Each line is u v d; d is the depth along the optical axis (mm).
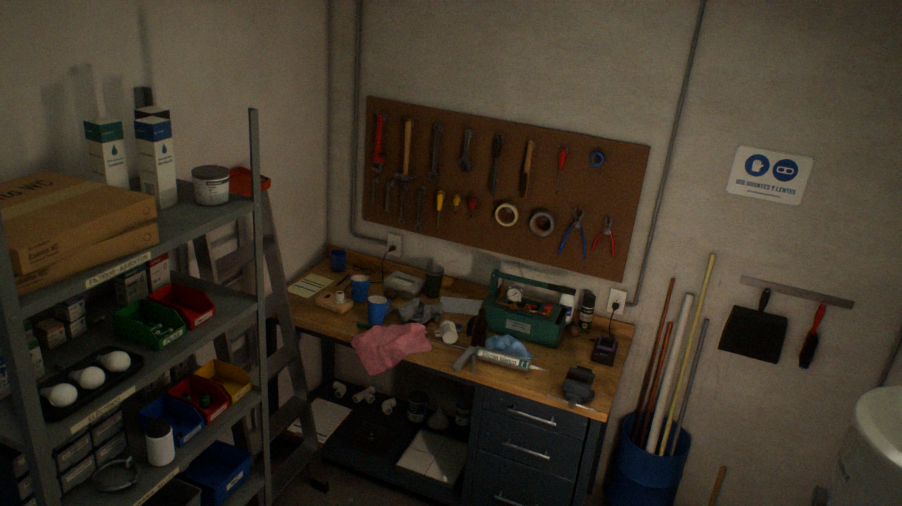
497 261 3165
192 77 2349
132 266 1692
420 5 2865
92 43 1949
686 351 2858
